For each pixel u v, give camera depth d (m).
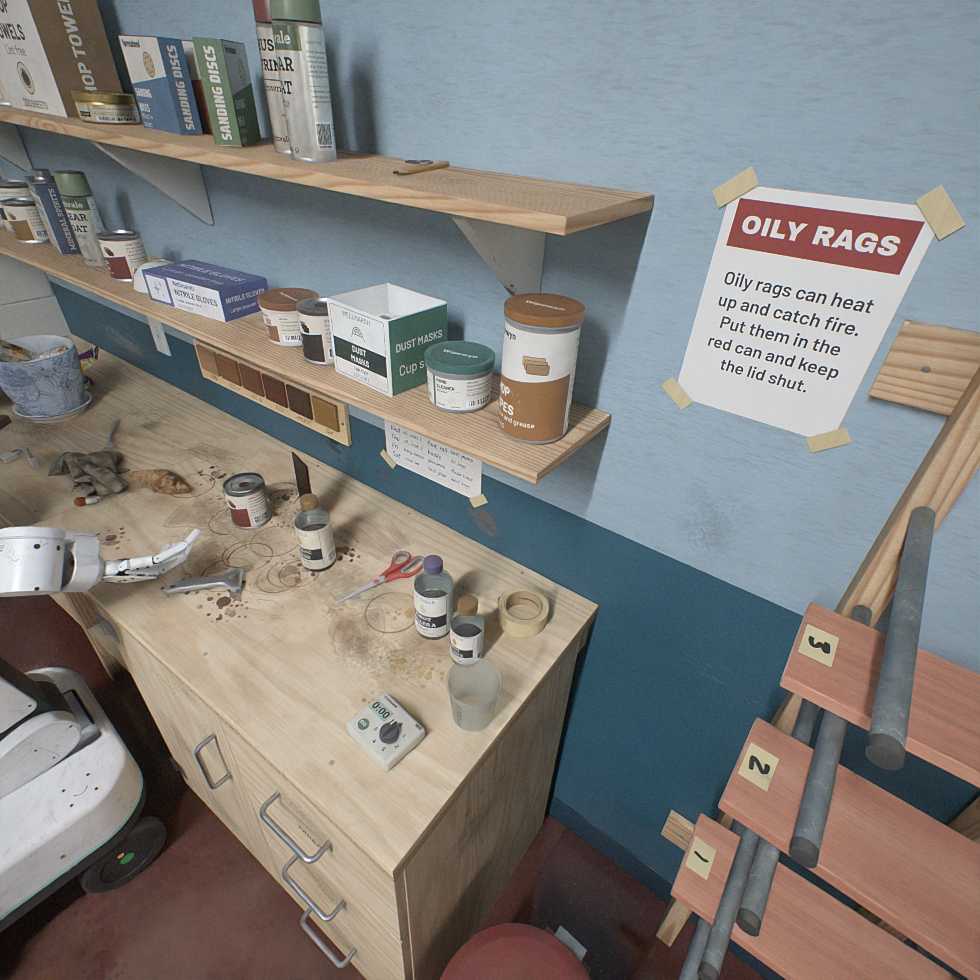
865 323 0.675
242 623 1.073
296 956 1.382
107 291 1.305
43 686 1.388
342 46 0.925
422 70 0.861
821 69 0.602
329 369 1.021
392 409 0.908
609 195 0.717
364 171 0.793
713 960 0.693
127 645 1.198
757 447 0.817
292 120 0.816
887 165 0.605
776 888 0.884
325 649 1.032
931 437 0.689
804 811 0.526
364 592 1.151
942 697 0.607
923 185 0.596
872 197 0.623
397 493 1.399
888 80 0.577
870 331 0.676
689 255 0.755
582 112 0.755
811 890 0.885
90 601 1.783
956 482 0.619
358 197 1.045
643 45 0.683
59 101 1.166
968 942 0.571
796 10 0.594
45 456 1.498
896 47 0.565
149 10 1.148
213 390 1.722
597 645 1.214
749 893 0.612
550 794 1.614
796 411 0.763
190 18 1.093
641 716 1.234
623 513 1.012
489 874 1.300
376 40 0.884
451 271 0.996
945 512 0.638
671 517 0.956
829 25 0.585
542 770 1.357
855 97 0.596
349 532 1.302
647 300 0.814
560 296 0.803
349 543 1.271
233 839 1.580
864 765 0.956
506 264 0.803
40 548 0.844
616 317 0.853
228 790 1.269
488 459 0.817
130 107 1.130
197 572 1.177
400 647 1.043
